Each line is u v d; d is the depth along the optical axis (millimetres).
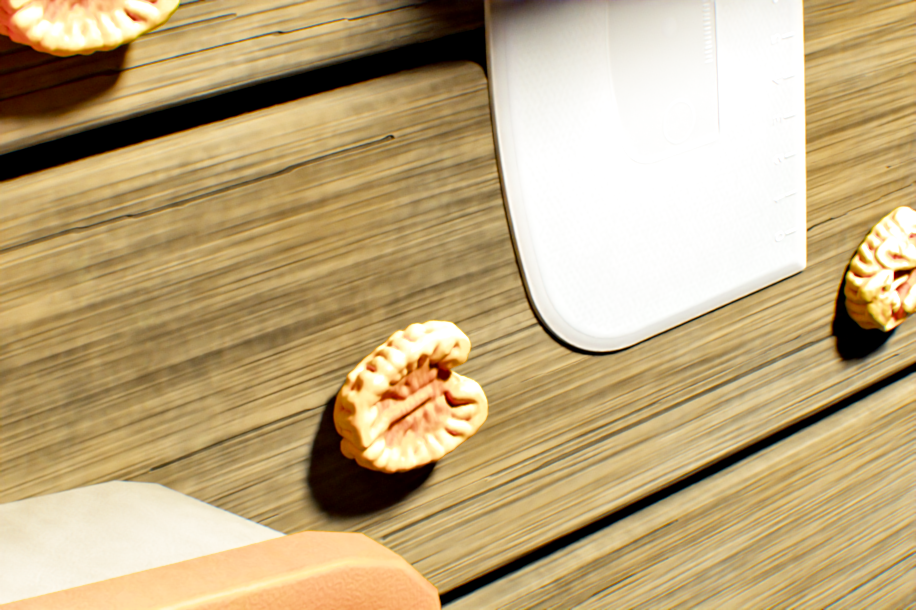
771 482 456
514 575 410
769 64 409
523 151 366
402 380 351
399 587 282
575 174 378
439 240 361
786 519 464
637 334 404
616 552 423
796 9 411
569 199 378
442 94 351
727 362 431
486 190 366
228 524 300
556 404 396
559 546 421
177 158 317
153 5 291
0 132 292
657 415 419
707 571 448
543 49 362
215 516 305
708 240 411
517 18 356
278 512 353
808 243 439
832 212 442
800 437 465
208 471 339
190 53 312
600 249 389
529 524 401
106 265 312
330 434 356
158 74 309
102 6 287
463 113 356
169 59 309
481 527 391
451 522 385
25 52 291
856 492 483
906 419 489
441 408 360
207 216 324
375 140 344
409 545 378
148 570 264
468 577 393
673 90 391
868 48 435
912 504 504
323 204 340
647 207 395
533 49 361
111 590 256
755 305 432
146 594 256
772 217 424
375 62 361
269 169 330
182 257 322
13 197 298
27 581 271
